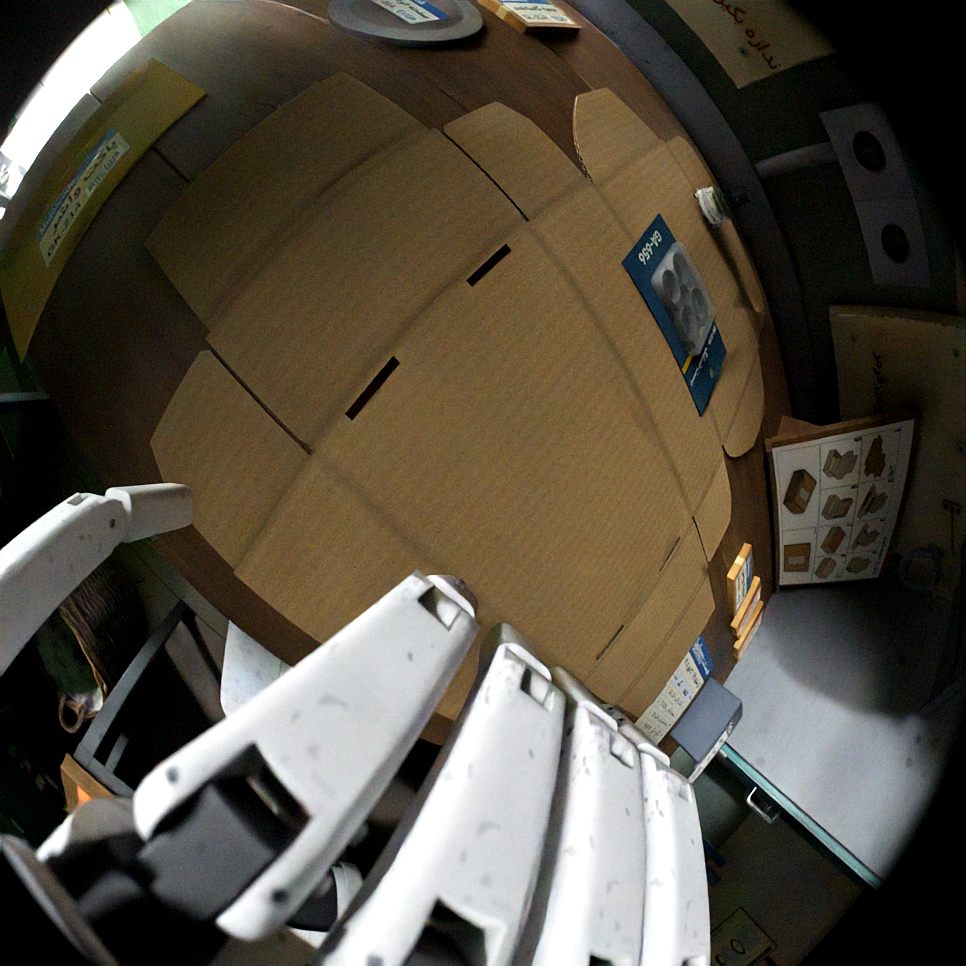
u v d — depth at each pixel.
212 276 0.110
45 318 0.064
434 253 0.141
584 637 0.224
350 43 0.086
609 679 0.249
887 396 0.116
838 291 0.138
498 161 0.137
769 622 0.409
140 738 0.861
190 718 0.950
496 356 0.162
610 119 0.145
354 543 0.159
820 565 0.295
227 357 0.123
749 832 0.650
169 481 0.123
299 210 0.116
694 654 0.311
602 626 0.228
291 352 0.132
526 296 0.159
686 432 0.218
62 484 0.607
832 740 0.164
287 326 0.129
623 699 0.268
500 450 0.173
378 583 0.167
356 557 0.161
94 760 0.229
